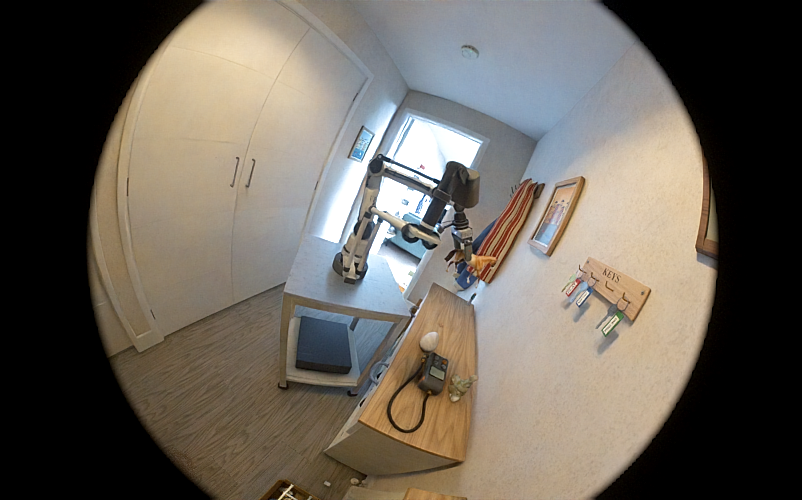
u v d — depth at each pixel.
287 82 0.685
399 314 0.728
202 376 0.523
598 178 0.386
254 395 0.674
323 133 1.195
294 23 0.405
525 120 1.238
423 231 0.346
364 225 0.584
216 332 0.831
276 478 0.293
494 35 0.521
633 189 0.215
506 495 0.097
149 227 0.337
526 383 0.337
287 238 1.450
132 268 0.244
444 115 1.690
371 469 0.460
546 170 0.953
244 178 0.827
